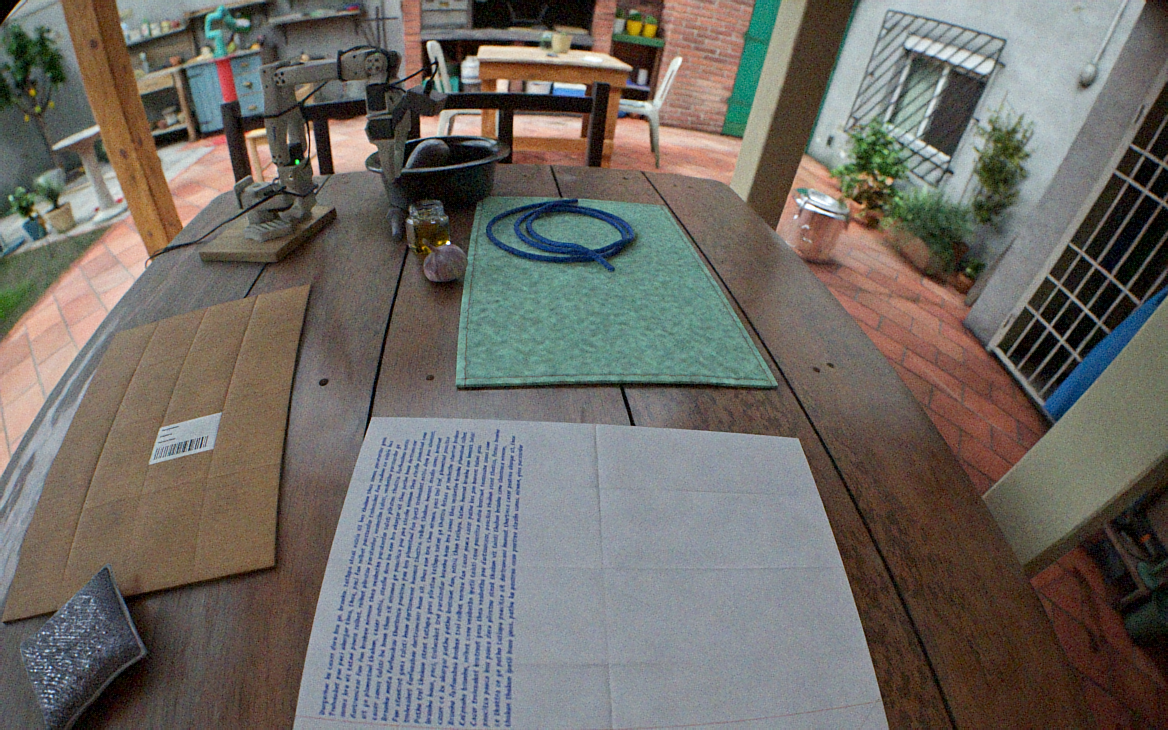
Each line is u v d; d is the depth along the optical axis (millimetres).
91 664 223
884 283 2700
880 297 2548
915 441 515
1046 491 752
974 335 2548
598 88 1068
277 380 427
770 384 522
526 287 570
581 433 439
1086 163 1536
